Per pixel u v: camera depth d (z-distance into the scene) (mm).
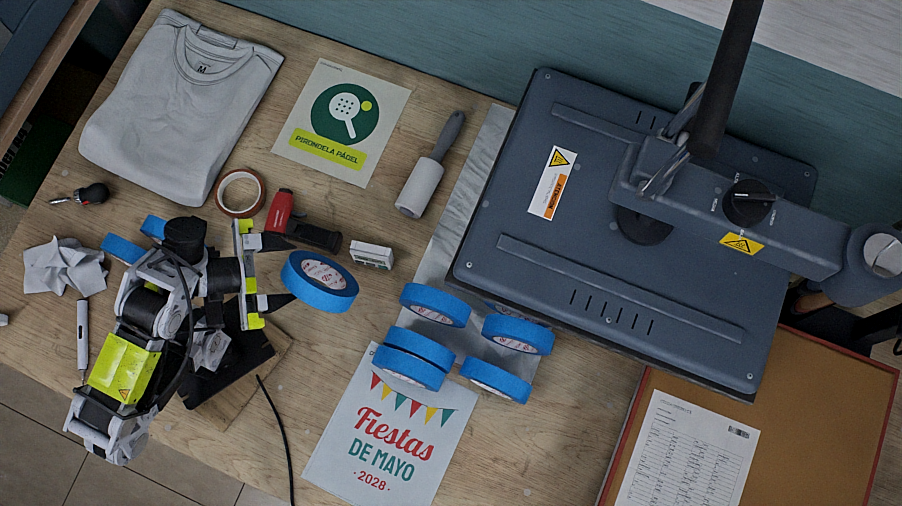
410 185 1344
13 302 1341
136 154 1385
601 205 1144
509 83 1381
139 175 1373
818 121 1102
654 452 1132
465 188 1393
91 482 2013
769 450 1130
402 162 1410
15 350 1315
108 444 962
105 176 1411
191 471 2021
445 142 1382
